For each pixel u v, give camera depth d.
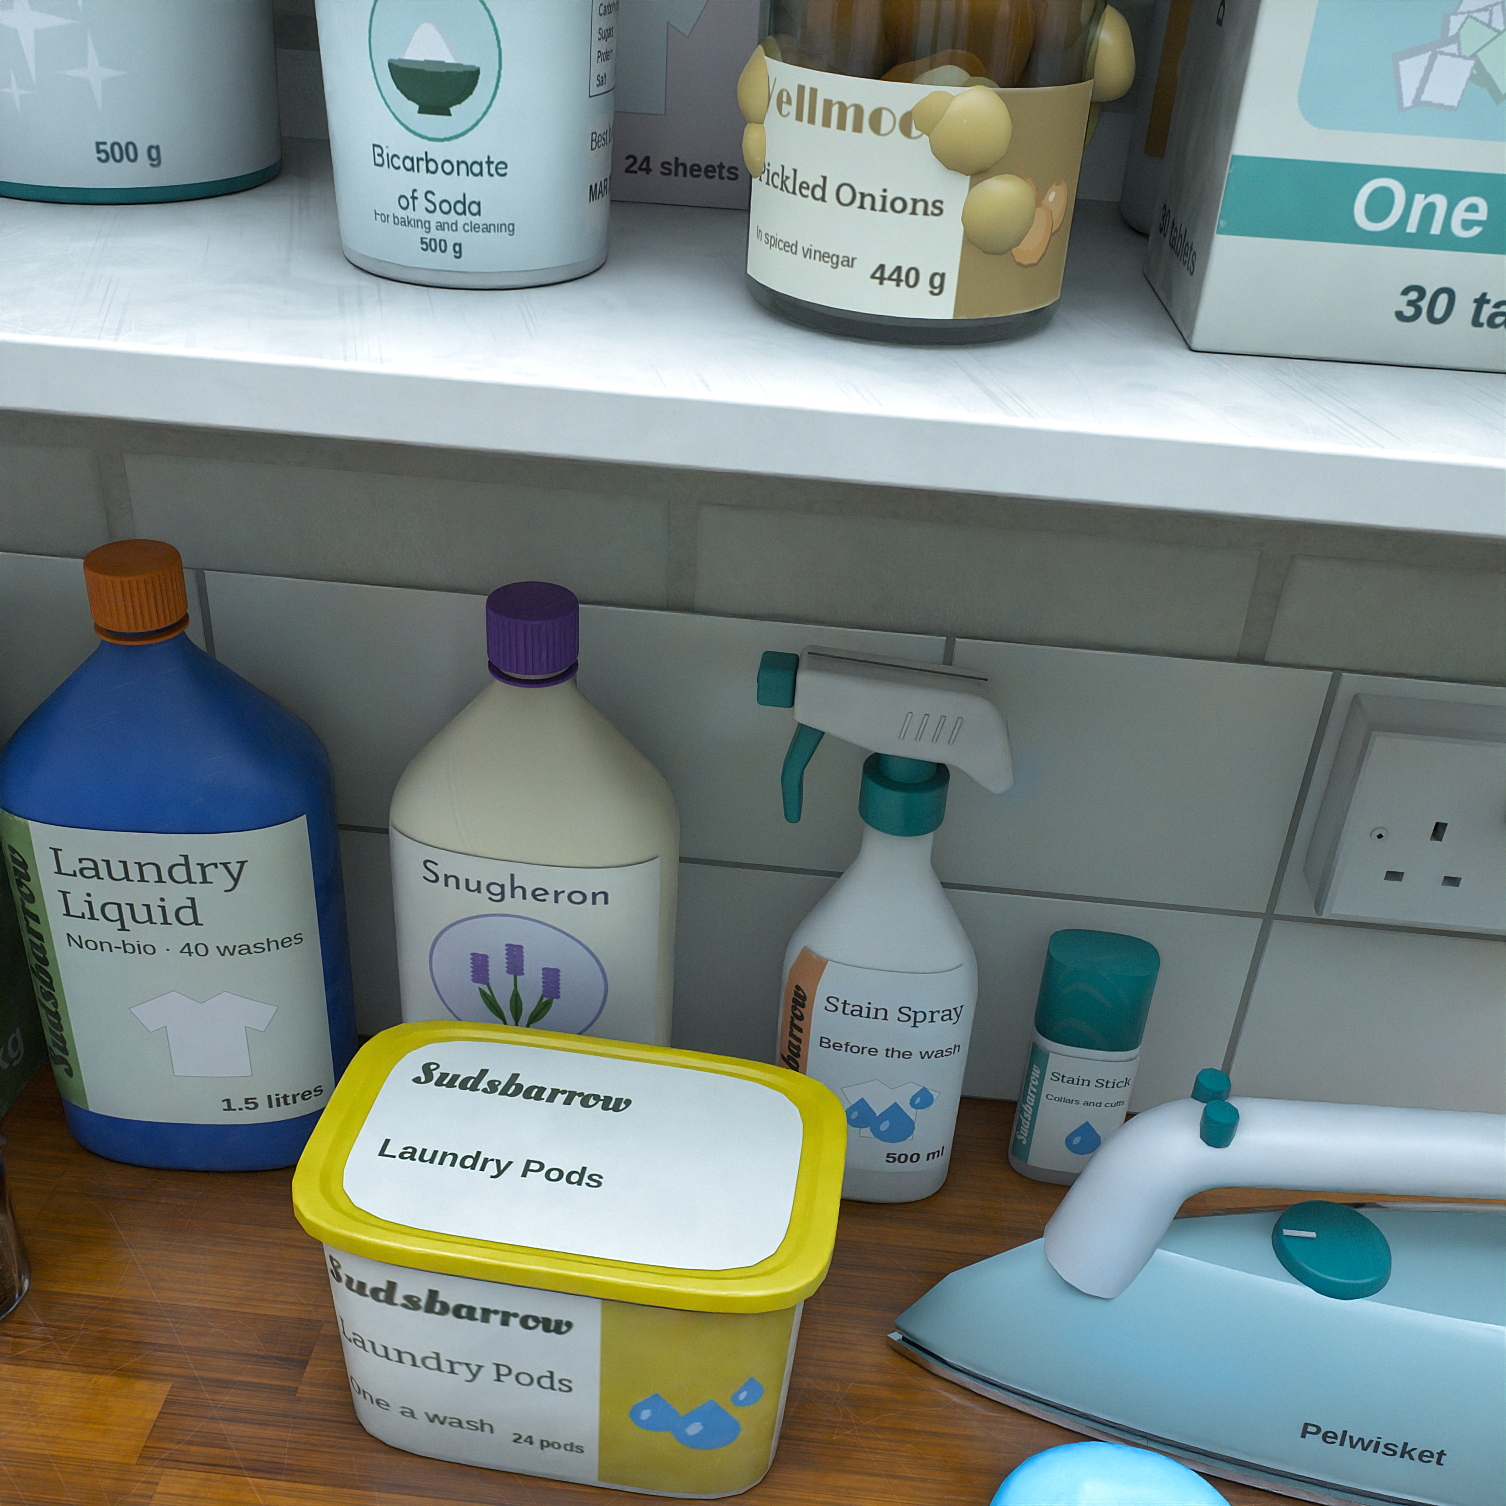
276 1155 0.677
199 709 0.585
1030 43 0.351
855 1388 0.609
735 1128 0.561
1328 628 0.613
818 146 0.357
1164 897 0.679
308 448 0.613
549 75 0.373
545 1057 0.586
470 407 0.344
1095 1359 0.584
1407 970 0.688
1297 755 0.638
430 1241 0.508
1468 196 0.363
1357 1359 0.559
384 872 0.706
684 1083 0.579
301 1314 0.623
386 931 0.723
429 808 0.593
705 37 0.459
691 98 0.468
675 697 0.648
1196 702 0.630
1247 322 0.380
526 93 0.372
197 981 0.623
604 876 0.592
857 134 0.351
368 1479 0.566
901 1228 0.679
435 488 0.614
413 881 0.609
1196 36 0.402
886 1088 0.650
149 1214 0.661
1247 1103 0.553
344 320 0.367
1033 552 0.607
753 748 0.658
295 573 0.638
